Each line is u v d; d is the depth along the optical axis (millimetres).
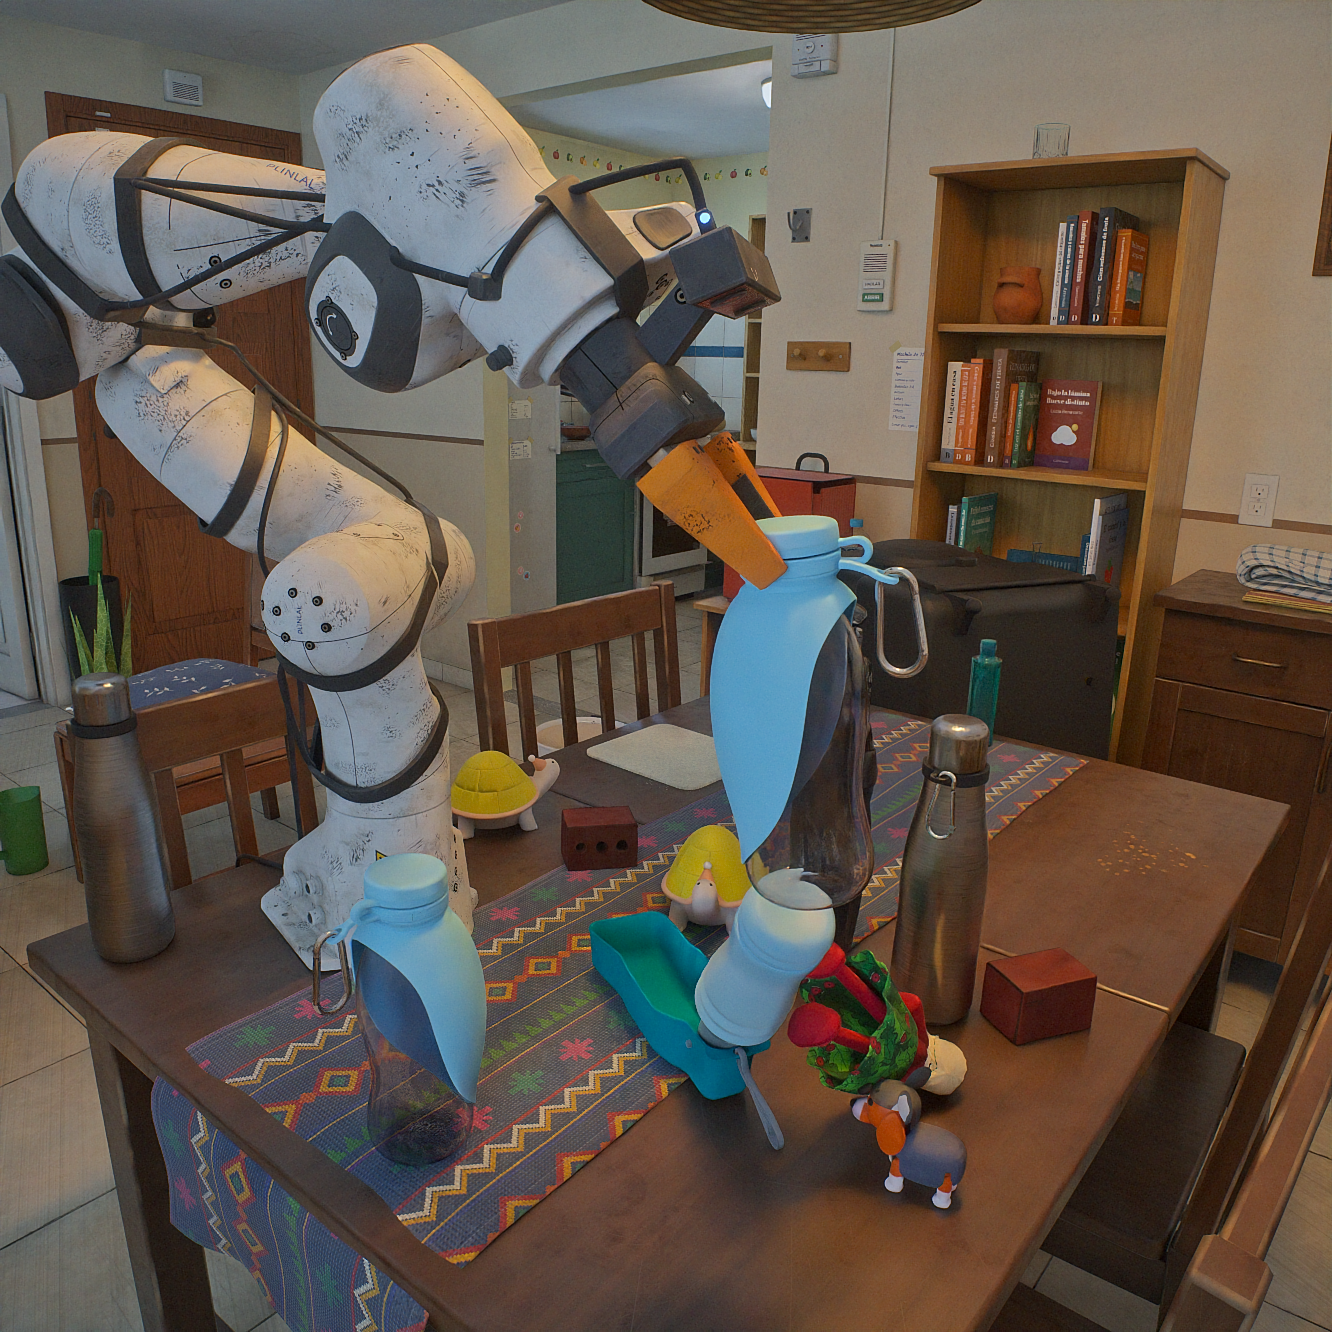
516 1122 758
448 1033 671
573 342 523
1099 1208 1079
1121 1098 804
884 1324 601
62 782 2542
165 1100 799
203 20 3435
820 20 1071
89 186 667
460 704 4061
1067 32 2389
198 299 708
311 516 910
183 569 4215
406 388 607
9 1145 1728
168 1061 812
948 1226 673
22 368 777
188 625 4285
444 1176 703
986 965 891
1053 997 859
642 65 3137
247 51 3810
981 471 2486
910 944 873
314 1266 688
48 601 3812
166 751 1129
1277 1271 1536
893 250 2747
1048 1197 698
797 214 2918
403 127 503
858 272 2845
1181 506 2439
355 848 929
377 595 815
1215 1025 1429
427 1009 661
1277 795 2097
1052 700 1974
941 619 1836
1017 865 1178
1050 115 2453
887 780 1409
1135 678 2399
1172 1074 1293
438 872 677
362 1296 650
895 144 2705
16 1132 1759
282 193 612
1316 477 2265
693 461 491
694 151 5631
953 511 2603
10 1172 1669
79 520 3855
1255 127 2196
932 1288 626
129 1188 1020
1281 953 2143
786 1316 606
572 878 1121
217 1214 787
